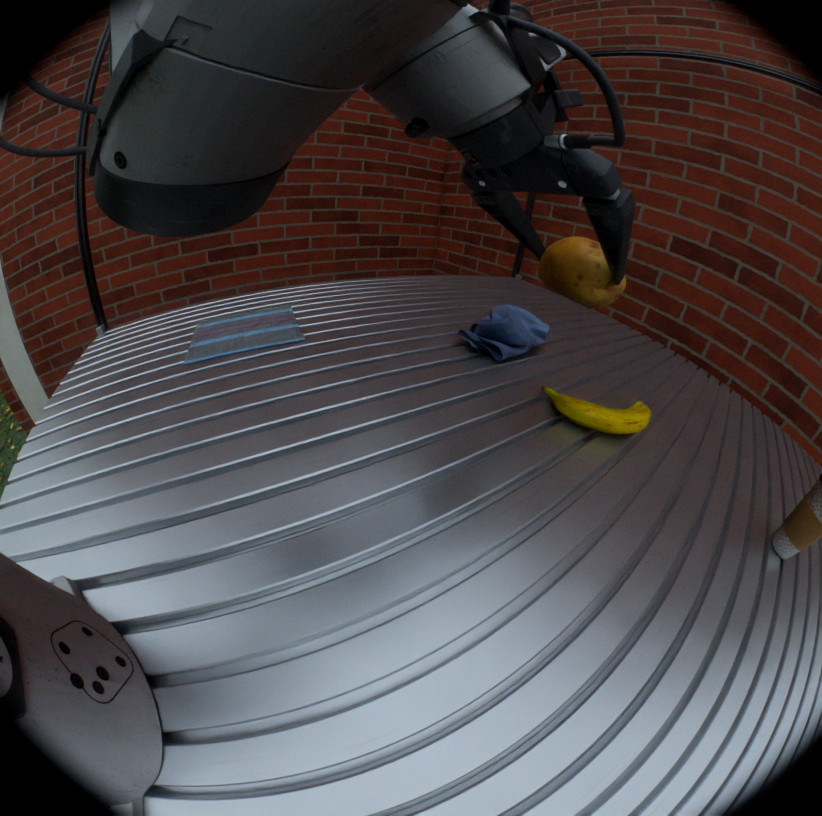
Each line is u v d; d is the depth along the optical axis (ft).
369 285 2.215
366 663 0.362
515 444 0.924
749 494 0.700
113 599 0.298
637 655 0.343
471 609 0.465
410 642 0.404
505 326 1.277
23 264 1.026
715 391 1.490
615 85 1.254
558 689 0.316
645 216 1.914
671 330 2.142
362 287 2.149
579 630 0.423
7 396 1.441
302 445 0.789
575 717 0.259
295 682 0.307
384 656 0.377
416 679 0.346
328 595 0.461
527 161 0.429
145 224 0.227
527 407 1.035
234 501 0.603
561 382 1.225
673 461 0.852
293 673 0.321
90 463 0.544
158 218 0.229
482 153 0.422
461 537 0.601
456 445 0.841
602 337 1.887
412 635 0.416
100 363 0.993
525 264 3.363
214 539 0.502
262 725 0.234
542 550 0.579
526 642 0.405
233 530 0.531
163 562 0.420
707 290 1.700
